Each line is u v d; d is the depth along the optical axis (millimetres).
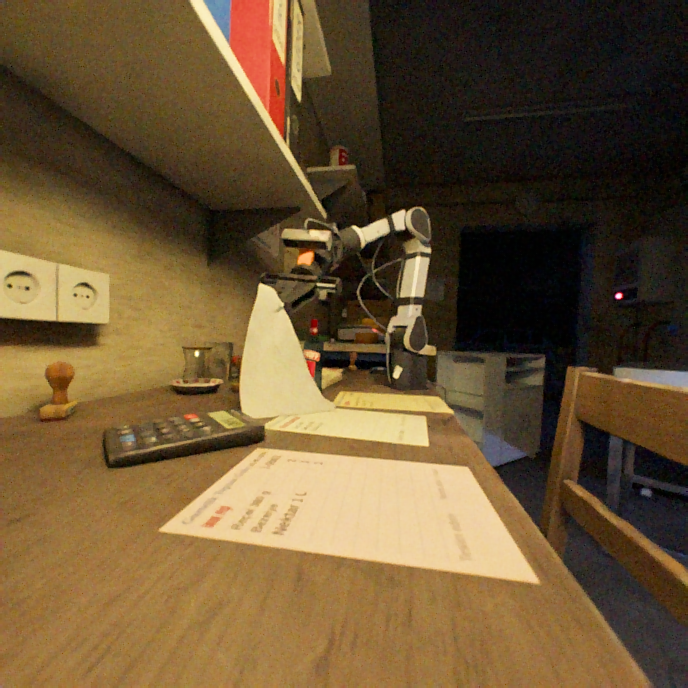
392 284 3930
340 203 2036
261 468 287
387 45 2038
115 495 232
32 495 228
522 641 129
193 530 193
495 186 3686
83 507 215
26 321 445
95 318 497
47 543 178
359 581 158
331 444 360
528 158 3217
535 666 119
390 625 134
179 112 479
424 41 2002
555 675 116
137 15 334
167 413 471
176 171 654
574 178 3535
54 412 410
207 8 347
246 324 1081
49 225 468
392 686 111
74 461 289
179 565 164
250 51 507
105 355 567
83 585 149
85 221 521
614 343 3507
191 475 269
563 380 4581
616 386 376
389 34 1964
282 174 651
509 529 207
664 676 850
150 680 110
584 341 3638
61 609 136
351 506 228
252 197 765
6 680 108
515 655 123
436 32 1941
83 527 193
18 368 438
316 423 444
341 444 361
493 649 125
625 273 3237
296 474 277
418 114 2648
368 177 2466
